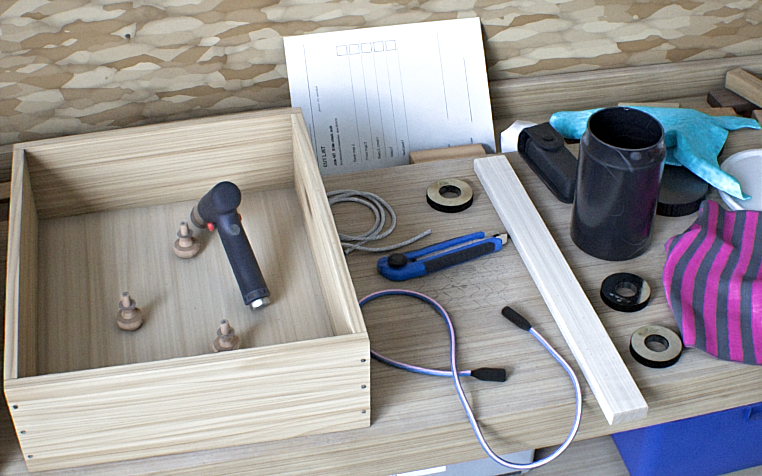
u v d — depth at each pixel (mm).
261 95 1818
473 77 1821
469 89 1820
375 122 1796
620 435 1716
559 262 1522
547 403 1359
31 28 1656
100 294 1481
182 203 1624
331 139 1785
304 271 1517
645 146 1542
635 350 1406
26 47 1673
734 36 1947
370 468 1351
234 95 1807
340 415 1311
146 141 1556
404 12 1785
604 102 1938
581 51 1899
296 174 1605
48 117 1753
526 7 1826
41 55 1687
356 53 1785
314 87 1776
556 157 1663
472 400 1363
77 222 1592
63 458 1266
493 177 1661
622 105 1893
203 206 1476
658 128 1495
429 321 1464
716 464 1675
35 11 1642
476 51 1819
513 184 1649
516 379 1389
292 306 1466
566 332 1430
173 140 1564
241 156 1603
